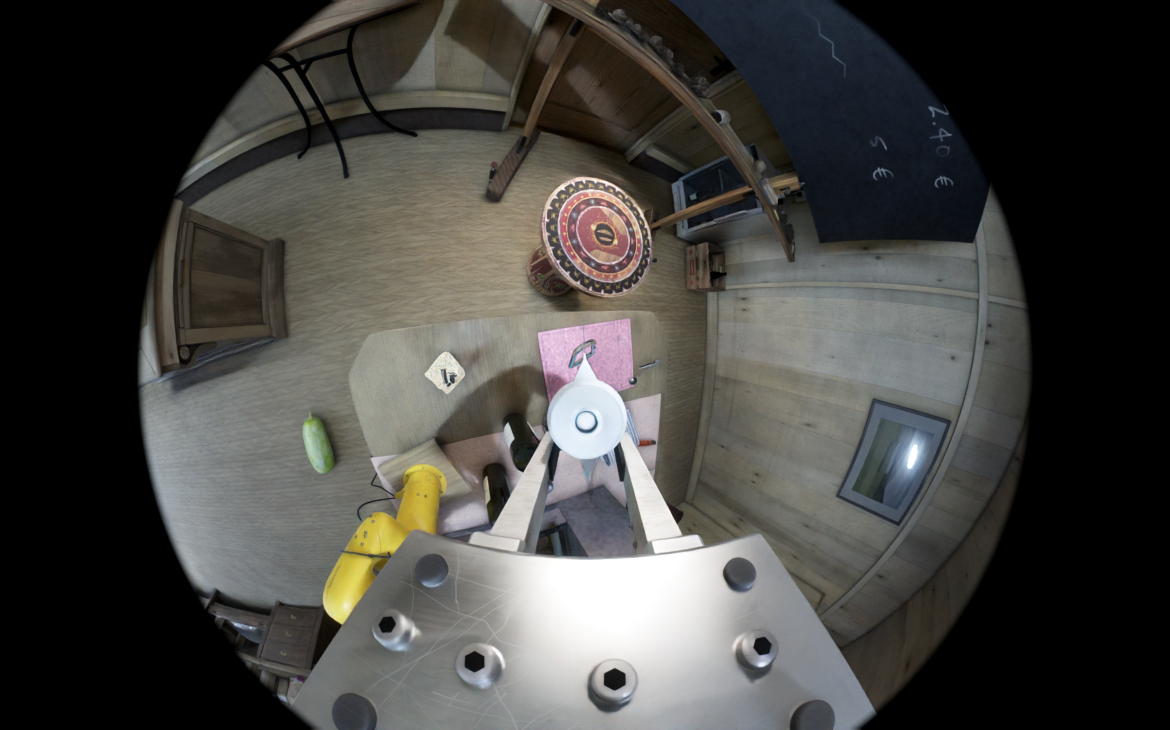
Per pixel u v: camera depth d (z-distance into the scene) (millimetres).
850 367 950
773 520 1506
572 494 757
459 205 931
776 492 1512
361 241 722
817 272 1051
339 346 773
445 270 989
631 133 1062
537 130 904
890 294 611
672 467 2273
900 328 588
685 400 2120
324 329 711
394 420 447
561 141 1071
